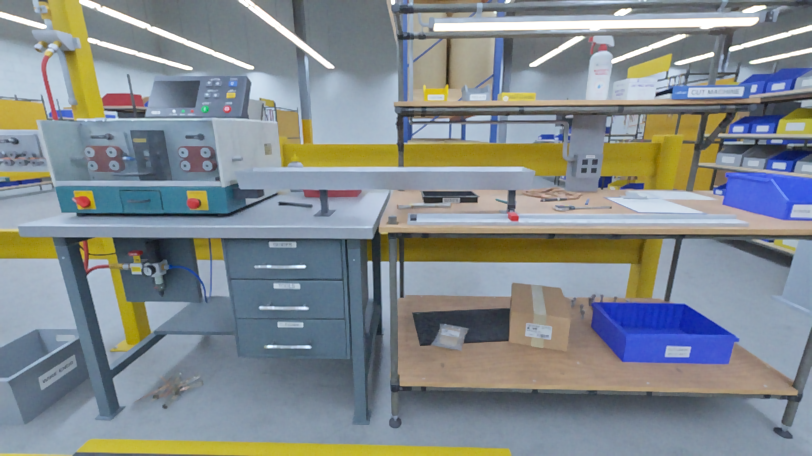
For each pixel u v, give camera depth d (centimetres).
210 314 177.2
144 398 148.7
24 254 218.9
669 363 137.9
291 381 158.2
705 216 113.3
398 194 168.6
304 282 120.3
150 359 174.3
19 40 799.4
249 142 137.6
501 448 124.0
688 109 143.8
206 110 132.3
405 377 130.3
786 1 121.1
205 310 181.3
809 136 268.8
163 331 162.8
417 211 131.8
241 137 131.3
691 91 140.6
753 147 325.5
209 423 135.6
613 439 128.0
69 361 151.8
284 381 158.3
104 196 122.1
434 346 149.1
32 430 133.2
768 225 110.3
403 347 148.5
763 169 307.2
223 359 173.9
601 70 150.4
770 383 127.0
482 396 148.8
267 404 144.9
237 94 134.4
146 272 128.6
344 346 126.2
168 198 121.5
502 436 129.2
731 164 338.7
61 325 205.8
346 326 124.3
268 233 112.0
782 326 202.1
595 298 191.8
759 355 175.9
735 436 129.3
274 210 134.5
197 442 126.3
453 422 135.5
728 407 142.9
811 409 142.0
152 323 207.3
